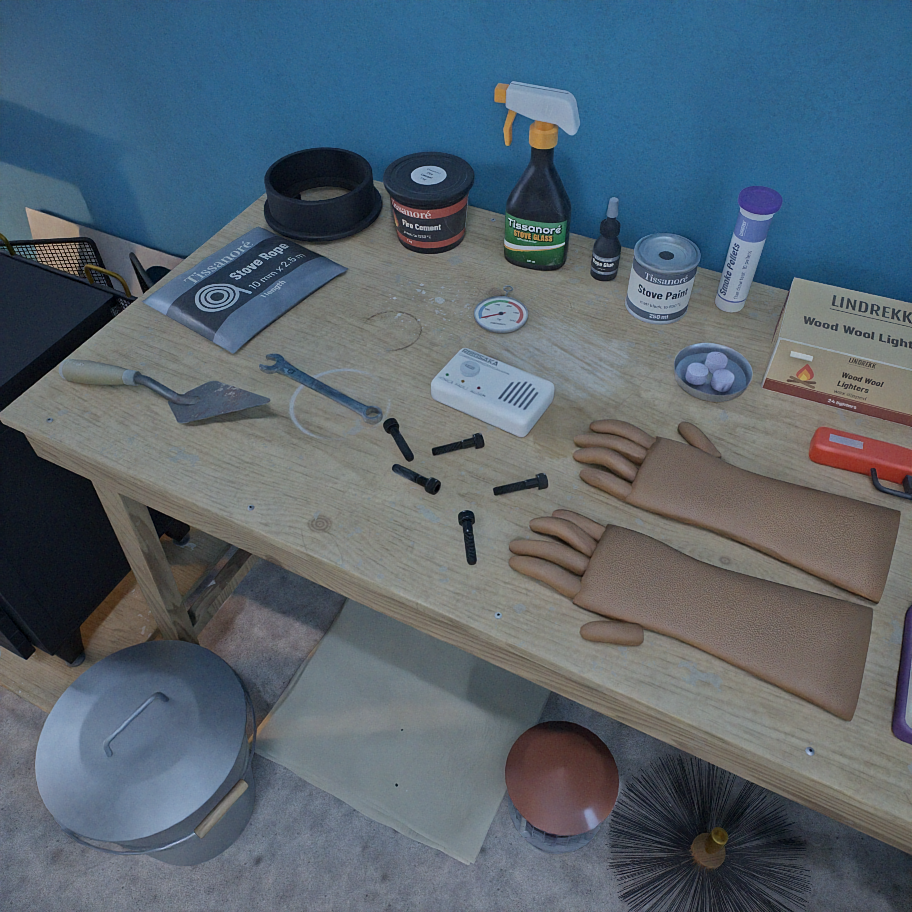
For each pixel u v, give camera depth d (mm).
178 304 985
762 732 651
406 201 1013
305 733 1470
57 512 1249
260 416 890
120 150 1497
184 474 837
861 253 993
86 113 1470
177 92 1332
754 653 673
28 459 1163
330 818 1378
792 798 685
